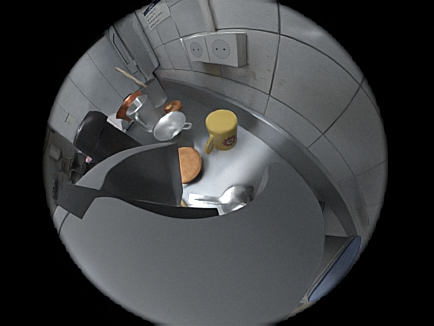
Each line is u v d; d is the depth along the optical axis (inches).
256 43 3.84
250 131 13.29
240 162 12.46
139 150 1.99
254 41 3.74
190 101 17.85
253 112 10.42
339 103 2.66
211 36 4.14
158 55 11.47
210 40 4.60
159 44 8.20
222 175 12.28
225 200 10.53
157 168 2.55
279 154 11.86
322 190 8.30
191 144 14.35
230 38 3.75
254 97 9.19
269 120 9.80
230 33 3.29
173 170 3.39
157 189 2.68
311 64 2.49
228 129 9.64
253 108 10.64
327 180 6.90
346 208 4.79
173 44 7.59
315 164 7.57
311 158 7.75
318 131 5.91
